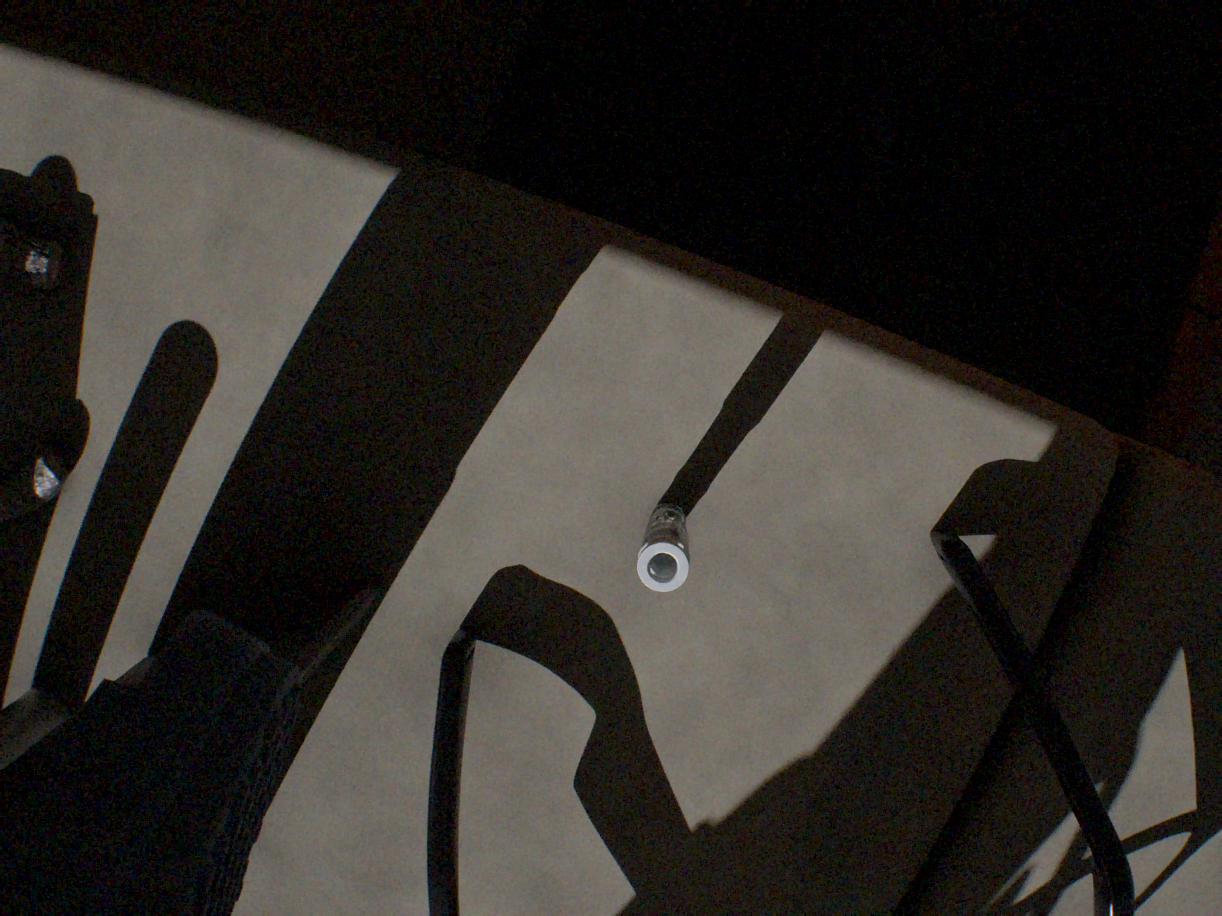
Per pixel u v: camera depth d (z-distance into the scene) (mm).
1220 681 198
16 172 166
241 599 184
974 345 1048
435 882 161
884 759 196
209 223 172
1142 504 192
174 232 172
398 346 178
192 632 62
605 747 192
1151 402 1038
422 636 187
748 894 199
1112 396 1066
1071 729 197
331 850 193
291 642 148
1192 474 193
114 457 178
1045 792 199
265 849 193
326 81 538
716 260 1025
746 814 196
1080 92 1014
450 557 184
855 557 188
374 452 181
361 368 178
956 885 203
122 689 52
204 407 177
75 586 181
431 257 176
